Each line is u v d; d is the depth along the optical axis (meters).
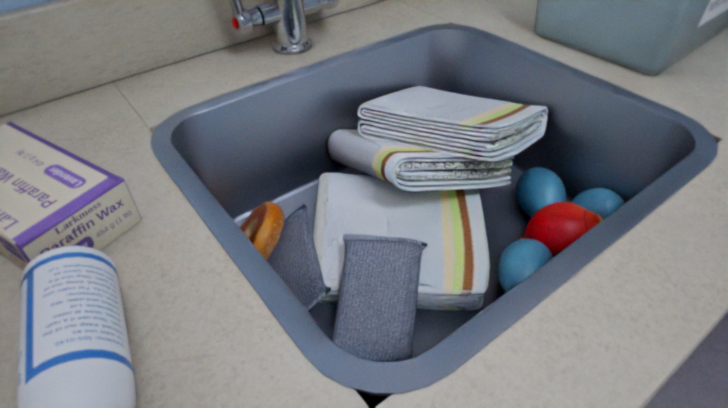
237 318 0.329
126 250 0.378
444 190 0.580
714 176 0.432
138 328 0.324
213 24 0.625
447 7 0.750
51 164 0.388
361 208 0.564
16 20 0.495
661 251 0.366
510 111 0.562
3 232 0.330
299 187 0.679
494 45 0.648
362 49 0.637
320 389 0.290
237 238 0.383
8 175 0.378
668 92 0.545
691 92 0.544
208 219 0.399
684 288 0.340
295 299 0.337
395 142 0.567
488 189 0.674
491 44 0.652
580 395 0.283
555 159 0.646
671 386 1.222
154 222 0.401
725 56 0.612
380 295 0.485
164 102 0.548
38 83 0.537
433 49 0.698
